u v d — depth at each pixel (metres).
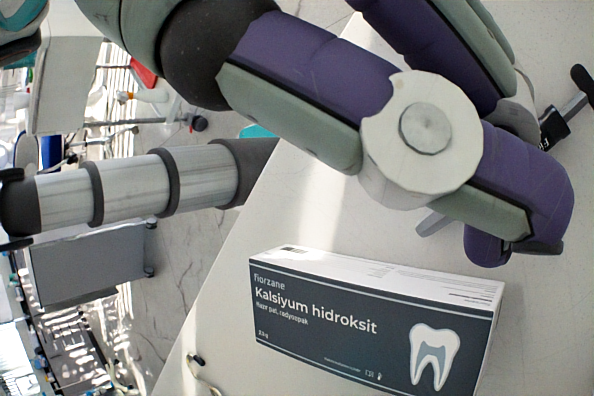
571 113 0.092
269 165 0.202
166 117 1.466
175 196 0.652
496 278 0.129
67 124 1.093
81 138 2.439
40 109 0.957
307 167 0.185
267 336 0.181
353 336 0.145
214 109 0.056
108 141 2.156
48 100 0.960
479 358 0.109
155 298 2.356
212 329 0.271
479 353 0.109
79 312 4.250
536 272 0.117
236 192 0.779
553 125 0.096
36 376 3.472
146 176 0.611
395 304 0.130
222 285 0.250
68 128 1.108
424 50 0.050
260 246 0.217
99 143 2.143
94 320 3.879
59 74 0.926
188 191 0.674
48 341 3.597
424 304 0.122
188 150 0.702
